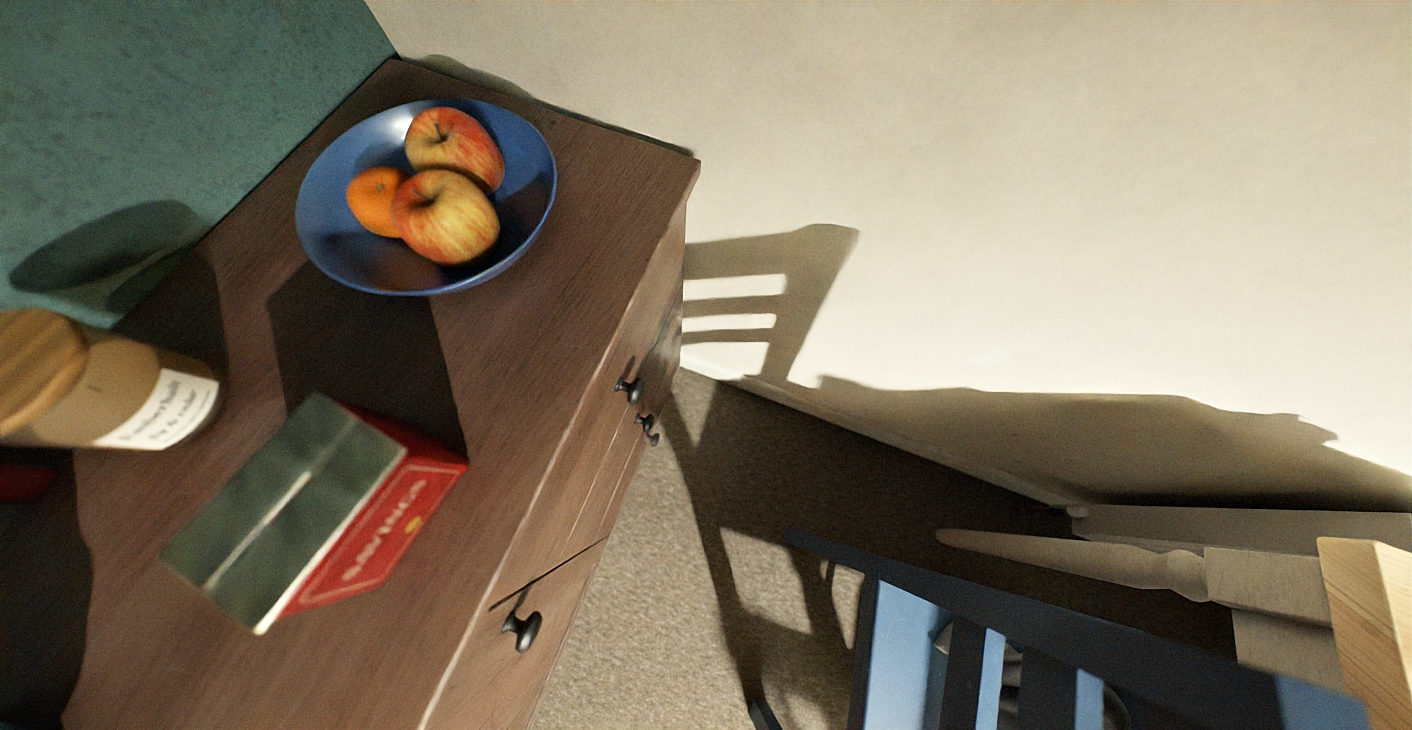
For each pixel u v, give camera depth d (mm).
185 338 344
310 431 238
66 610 272
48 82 283
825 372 901
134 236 347
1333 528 594
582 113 480
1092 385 591
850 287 592
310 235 342
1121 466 788
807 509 1083
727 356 1037
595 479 568
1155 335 465
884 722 562
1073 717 285
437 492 293
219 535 216
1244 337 424
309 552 215
